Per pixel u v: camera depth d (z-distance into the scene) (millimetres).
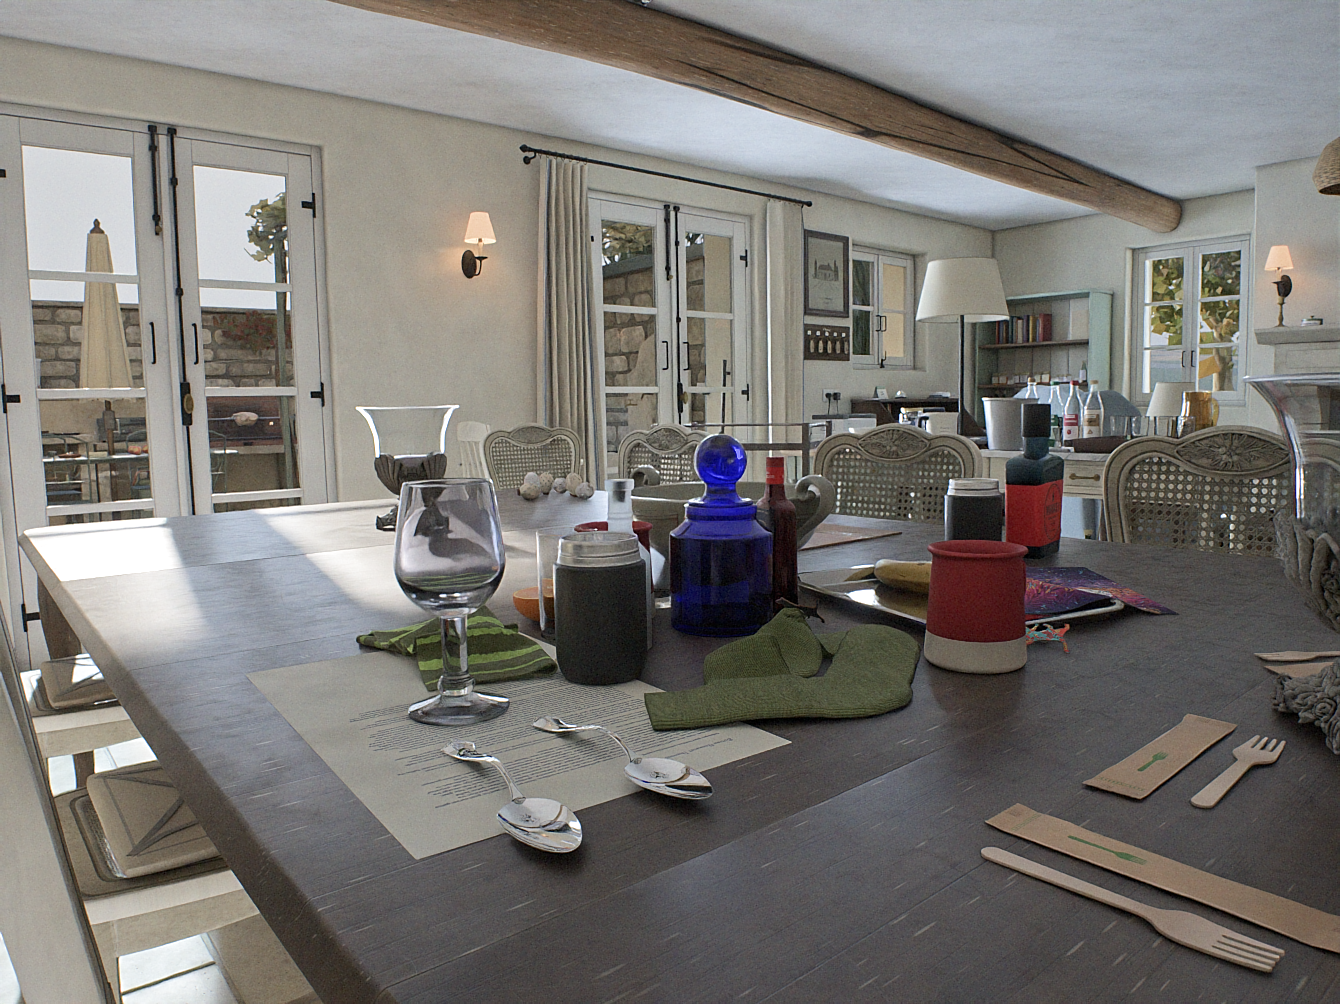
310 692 753
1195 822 483
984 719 660
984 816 502
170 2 2995
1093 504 4179
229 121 3699
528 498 2399
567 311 4741
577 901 424
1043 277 7155
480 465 4186
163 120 3549
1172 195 6155
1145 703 682
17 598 3378
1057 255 7049
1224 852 449
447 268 4385
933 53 3643
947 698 710
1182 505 1573
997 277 4226
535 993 354
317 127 3934
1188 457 1556
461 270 4433
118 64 3416
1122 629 911
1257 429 1480
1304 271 5214
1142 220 6047
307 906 423
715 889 432
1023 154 4836
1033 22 3329
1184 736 602
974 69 3820
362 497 4196
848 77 3891
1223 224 6100
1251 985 342
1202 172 5521
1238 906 393
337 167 4005
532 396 4745
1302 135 4702
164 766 631
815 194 6031
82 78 3342
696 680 773
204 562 1445
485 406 4573
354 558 1466
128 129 3502
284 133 3846
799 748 613
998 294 4204
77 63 3326
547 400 4718
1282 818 483
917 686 743
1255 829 472
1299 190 5190
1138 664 785
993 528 1270
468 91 4002
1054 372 7142
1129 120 4504
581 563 749
